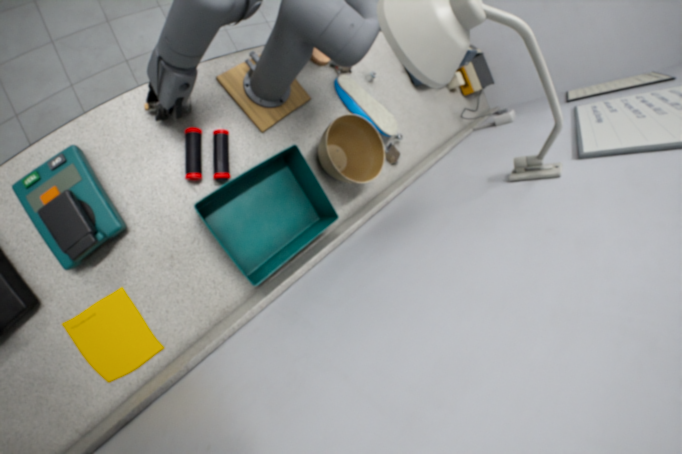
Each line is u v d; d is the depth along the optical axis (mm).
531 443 102
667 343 86
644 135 259
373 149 621
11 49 432
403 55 212
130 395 346
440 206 495
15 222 223
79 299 302
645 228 162
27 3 417
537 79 1017
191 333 441
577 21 673
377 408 187
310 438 183
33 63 518
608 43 630
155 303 398
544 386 128
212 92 446
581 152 344
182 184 428
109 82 783
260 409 239
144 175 380
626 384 90
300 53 356
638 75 551
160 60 243
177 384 356
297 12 263
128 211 365
